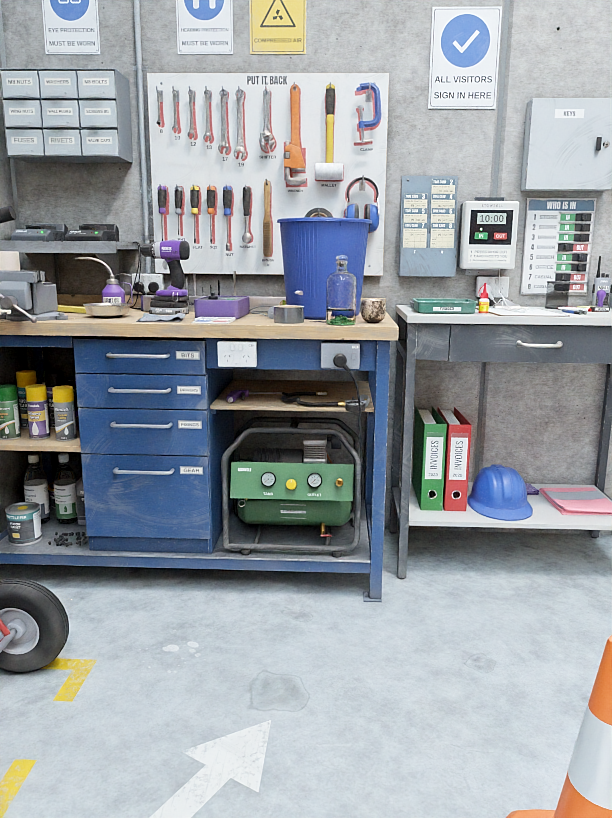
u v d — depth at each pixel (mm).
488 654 1909
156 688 1746
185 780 1442
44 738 1563
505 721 1635
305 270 2113
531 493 2554
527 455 2679
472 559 2505
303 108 2394
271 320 2125
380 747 1544
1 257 2181
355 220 2078
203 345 2041
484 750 1538
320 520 2289
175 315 2083
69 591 2241
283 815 1355
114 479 2148
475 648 1937
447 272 2475
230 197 2433
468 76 2379
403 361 2573
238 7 2363
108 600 2185
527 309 2208
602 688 1026
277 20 2365
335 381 2551
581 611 2145
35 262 2420
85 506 2172
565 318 2111
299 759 1505
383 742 1560
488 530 2755
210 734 1581
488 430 2663
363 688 1754
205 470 2129
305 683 1772
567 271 2507
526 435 2661
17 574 2355
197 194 2436
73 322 2007
